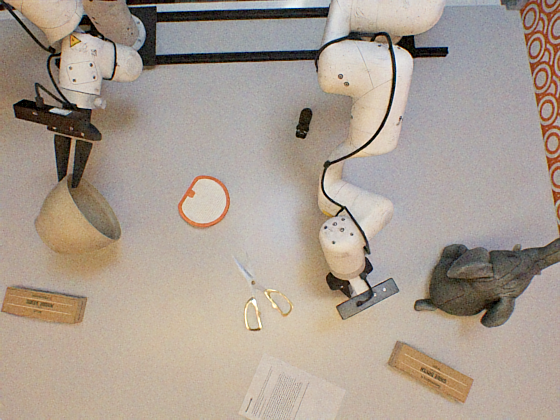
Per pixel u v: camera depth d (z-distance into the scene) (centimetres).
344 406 92.1
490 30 110.6
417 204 101.2
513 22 111.1
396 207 101.0
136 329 95.3
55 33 66.6
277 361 93.9
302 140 104.3
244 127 105.0
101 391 92.6
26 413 91.6
